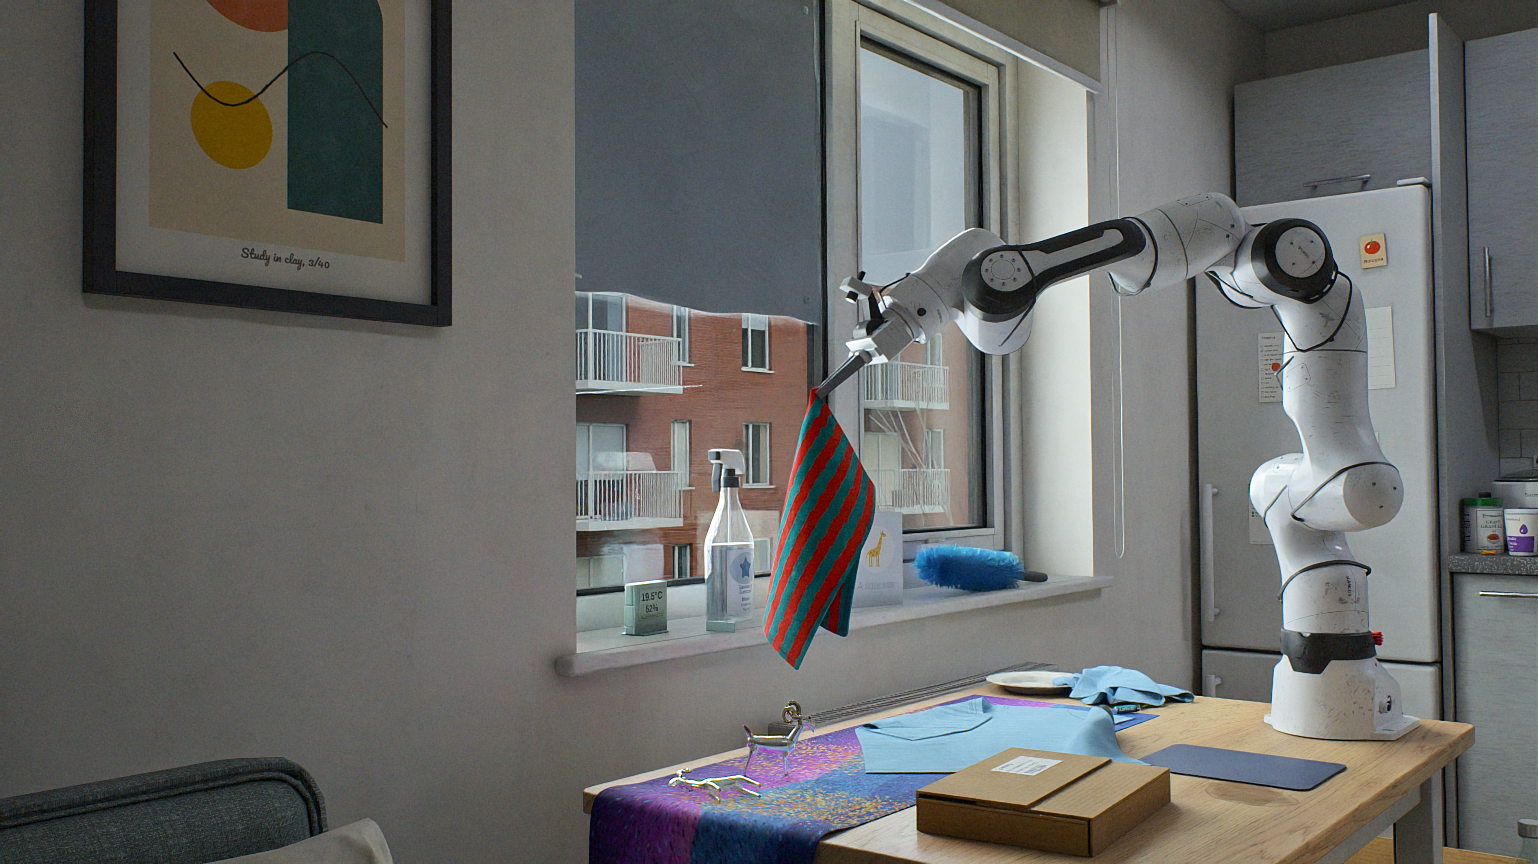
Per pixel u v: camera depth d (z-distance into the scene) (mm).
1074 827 1276
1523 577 3002
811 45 2521
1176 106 3424
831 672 2216
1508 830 3012
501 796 1672
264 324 1437
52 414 1266
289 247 1449
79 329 1287
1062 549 3033
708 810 1440
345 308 1488
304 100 1468
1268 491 1916
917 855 1280
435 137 1593
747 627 2056
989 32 2627
